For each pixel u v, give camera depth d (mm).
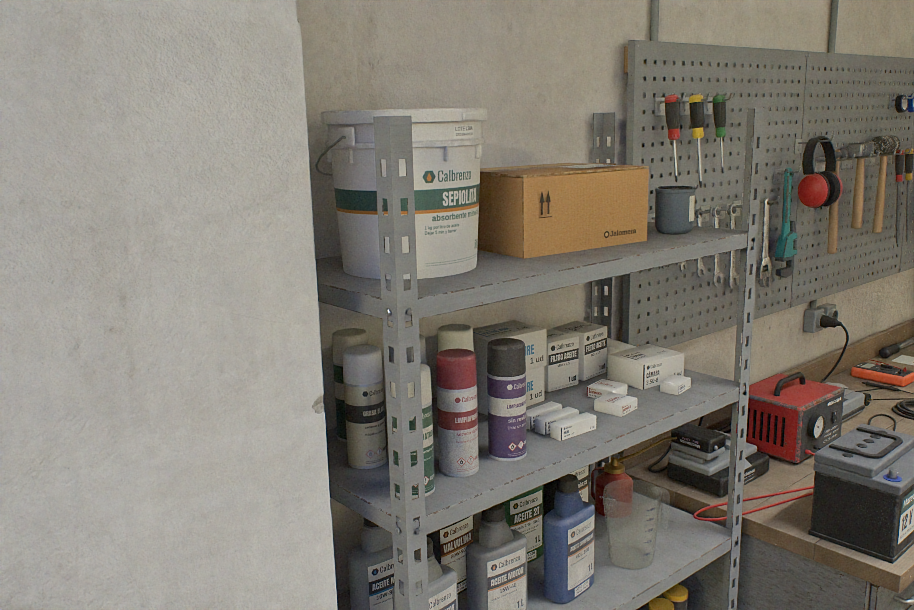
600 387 1668
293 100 1003
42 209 839
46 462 880
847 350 2903
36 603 895
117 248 894
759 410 2191
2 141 807
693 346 2333
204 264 961
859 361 2982
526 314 1867
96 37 848
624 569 1678
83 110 850
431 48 1582
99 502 923
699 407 1628
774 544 1834
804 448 2141
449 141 1218
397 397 1132
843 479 1721
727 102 2176
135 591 967
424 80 1583
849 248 2775
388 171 1064
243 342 1009
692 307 2215
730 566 1806
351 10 1457
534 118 1790
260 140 983
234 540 1042
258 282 1010
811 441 2161
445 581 1347
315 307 1068
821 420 2155
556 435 1461
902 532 1688
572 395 1692
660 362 1734
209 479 1007
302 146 1020
